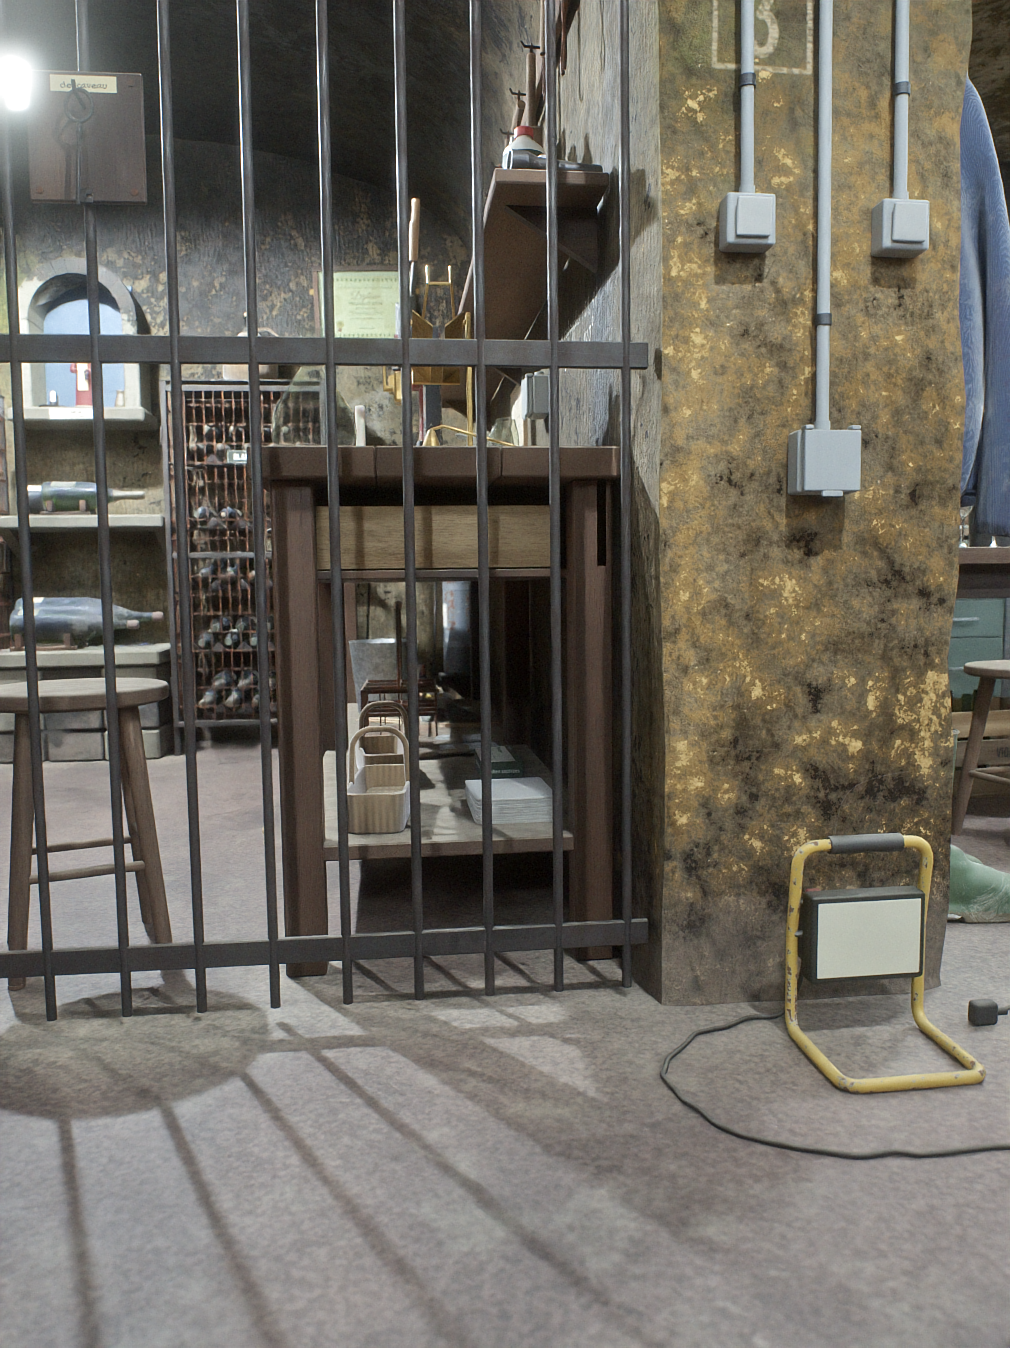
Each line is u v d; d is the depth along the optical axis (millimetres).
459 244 4383
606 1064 1391
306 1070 1383
